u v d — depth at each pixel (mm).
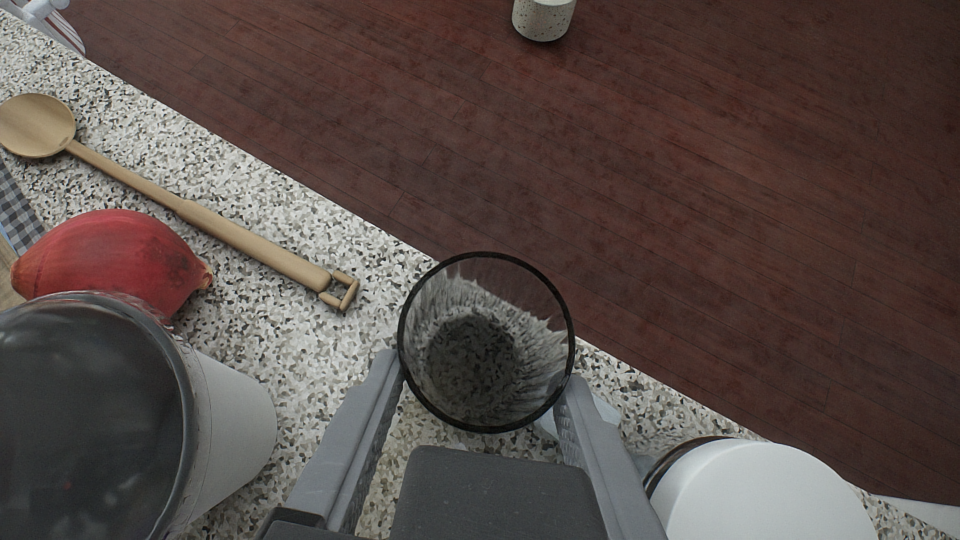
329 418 258
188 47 1538
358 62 1503
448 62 1500
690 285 1192
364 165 1347
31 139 333
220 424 169
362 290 289
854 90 1452
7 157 330
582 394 173
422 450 84
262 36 1553
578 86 1458
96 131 339
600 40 1537
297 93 1454
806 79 1470
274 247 291
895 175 1320
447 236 1255
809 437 1031
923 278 1186
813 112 1416
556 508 72
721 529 152
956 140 1371
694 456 171
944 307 1150
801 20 1579
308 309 284
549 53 1514
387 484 244
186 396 140
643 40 1537
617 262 1221
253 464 217
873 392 1068
